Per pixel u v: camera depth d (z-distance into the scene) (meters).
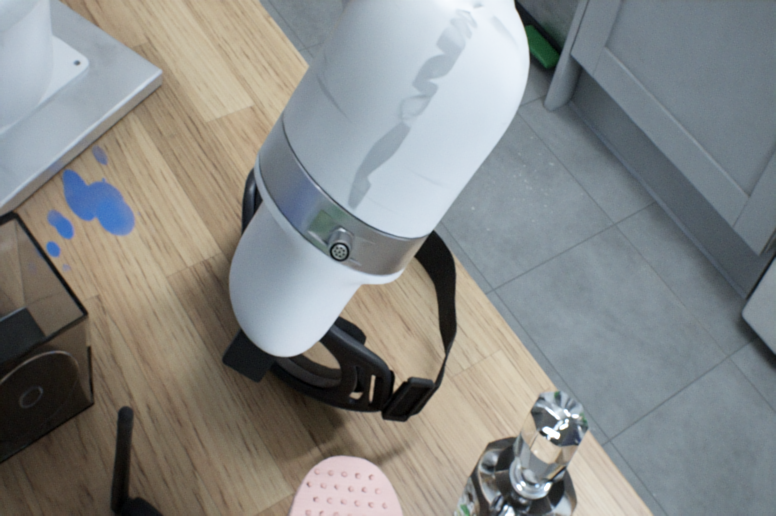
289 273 0.417
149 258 0.657
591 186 2.140
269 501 0.574
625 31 2.002
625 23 1.995
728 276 2.050
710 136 1.907
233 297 0.442
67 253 0.647
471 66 0.371
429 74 0.371
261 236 0.430
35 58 0.667
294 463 0.591
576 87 2.249
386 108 0.378
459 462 0.613
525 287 1.941
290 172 0.404
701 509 1.724
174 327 0.630
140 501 0.545
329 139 0.391
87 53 0.737
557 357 1.857
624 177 2.177
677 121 1.962
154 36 0.781
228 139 0.732
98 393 0.593
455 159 0.389
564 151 2.188
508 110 0.386
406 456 0.608
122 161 0.701
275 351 0.437
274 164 0.412
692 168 1.958
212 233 0.679
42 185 0.675
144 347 0.617
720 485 1.760
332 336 0.557
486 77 0.374
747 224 1.888
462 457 0.615
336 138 0.390
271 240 0.422
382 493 0.480
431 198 0.401
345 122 0.386
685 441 1.801
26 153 0.671
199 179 0.705
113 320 0.624
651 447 1.780
